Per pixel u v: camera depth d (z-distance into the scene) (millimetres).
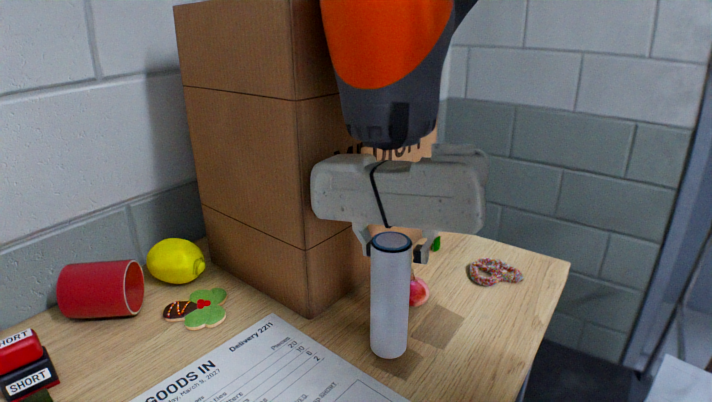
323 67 467
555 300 609
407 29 345
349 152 543
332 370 480
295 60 434
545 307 587
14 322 546
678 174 1221
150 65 644
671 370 458
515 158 1537
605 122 1311
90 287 524
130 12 595
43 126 533
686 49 1103
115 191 643
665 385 437
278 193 519
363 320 567
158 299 609
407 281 462
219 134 567
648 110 1220
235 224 614
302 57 440
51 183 559
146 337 530
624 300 1448
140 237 698
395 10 337
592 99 1313
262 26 444
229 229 631
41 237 561
